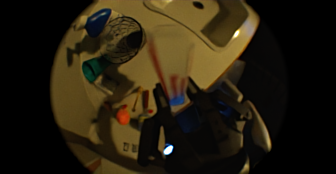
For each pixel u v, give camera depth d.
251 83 0.824
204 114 0.053
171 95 0.071
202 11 0.128
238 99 0.296
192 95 0.073
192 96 0.075
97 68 0.105
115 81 0.215
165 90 0.061
